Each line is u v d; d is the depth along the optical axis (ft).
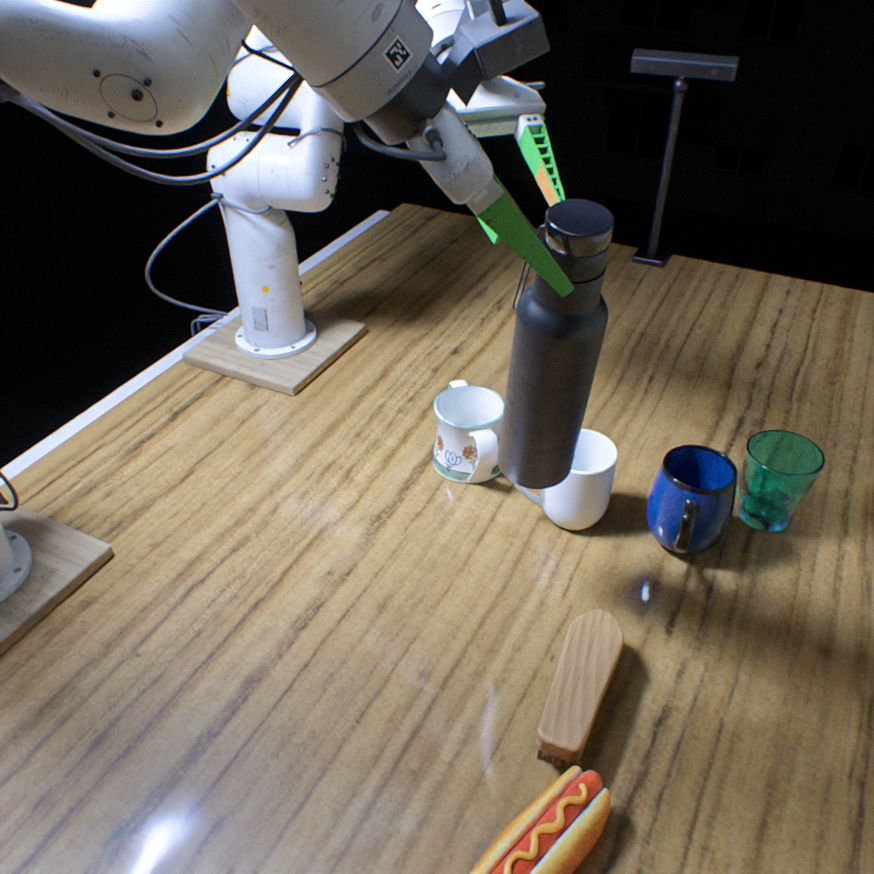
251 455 3.410
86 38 1.323
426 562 2.913
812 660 2.567
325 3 1.350
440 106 1.550
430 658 2.576
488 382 3.860
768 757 2.298
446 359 4.028
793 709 2.424
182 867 2.053
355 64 1.433
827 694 2.466
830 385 3.841
